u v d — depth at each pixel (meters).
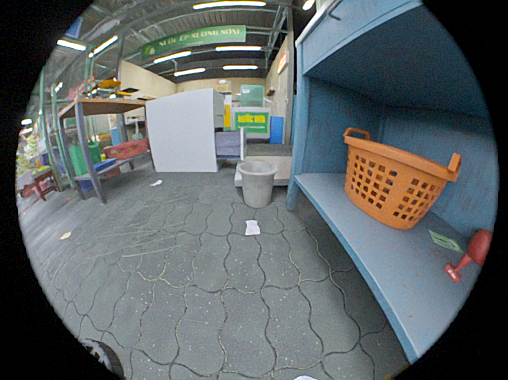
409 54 0.073
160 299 0.205
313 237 0.462
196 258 0.361
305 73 0.353
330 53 0.199
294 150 0.517
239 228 0.513
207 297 0.247
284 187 0.866
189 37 1.419
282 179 0.780
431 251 0.110
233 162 1.380
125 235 0.370
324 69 0.291
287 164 1.048
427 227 0.176
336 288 0.258
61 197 0.404
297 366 0.086
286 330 0.173
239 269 0.342
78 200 0.466
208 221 0.540
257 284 0.298
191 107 0.870
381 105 0.442
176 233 0.450
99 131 3.159
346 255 0.360
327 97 0.432
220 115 1.034
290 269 0.341
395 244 0.172
